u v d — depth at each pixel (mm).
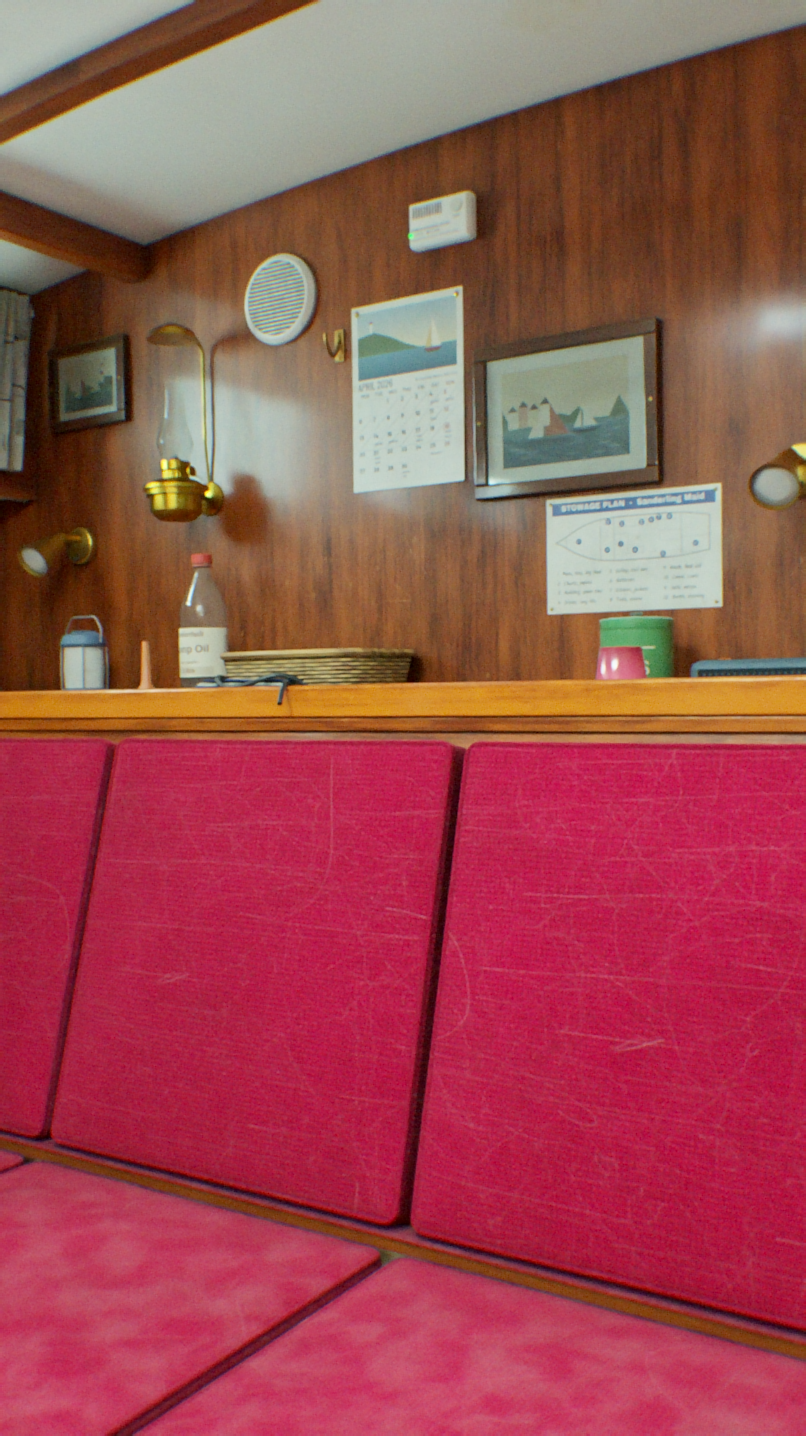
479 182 2022
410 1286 1399
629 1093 1397
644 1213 1366
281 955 1682
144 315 2411
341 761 1717
